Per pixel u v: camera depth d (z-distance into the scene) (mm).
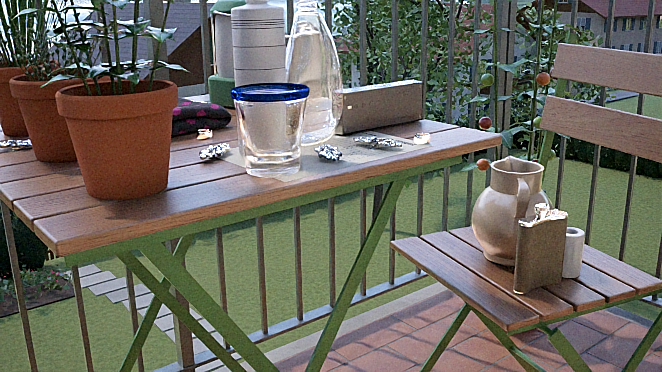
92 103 604
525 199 1053
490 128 1719
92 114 608
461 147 850
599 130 1212
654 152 1100
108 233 575
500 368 1626
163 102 637
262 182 701
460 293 1046
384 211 904
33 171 759
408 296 2020
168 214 609
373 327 1835
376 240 907
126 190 649
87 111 608
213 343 1297
